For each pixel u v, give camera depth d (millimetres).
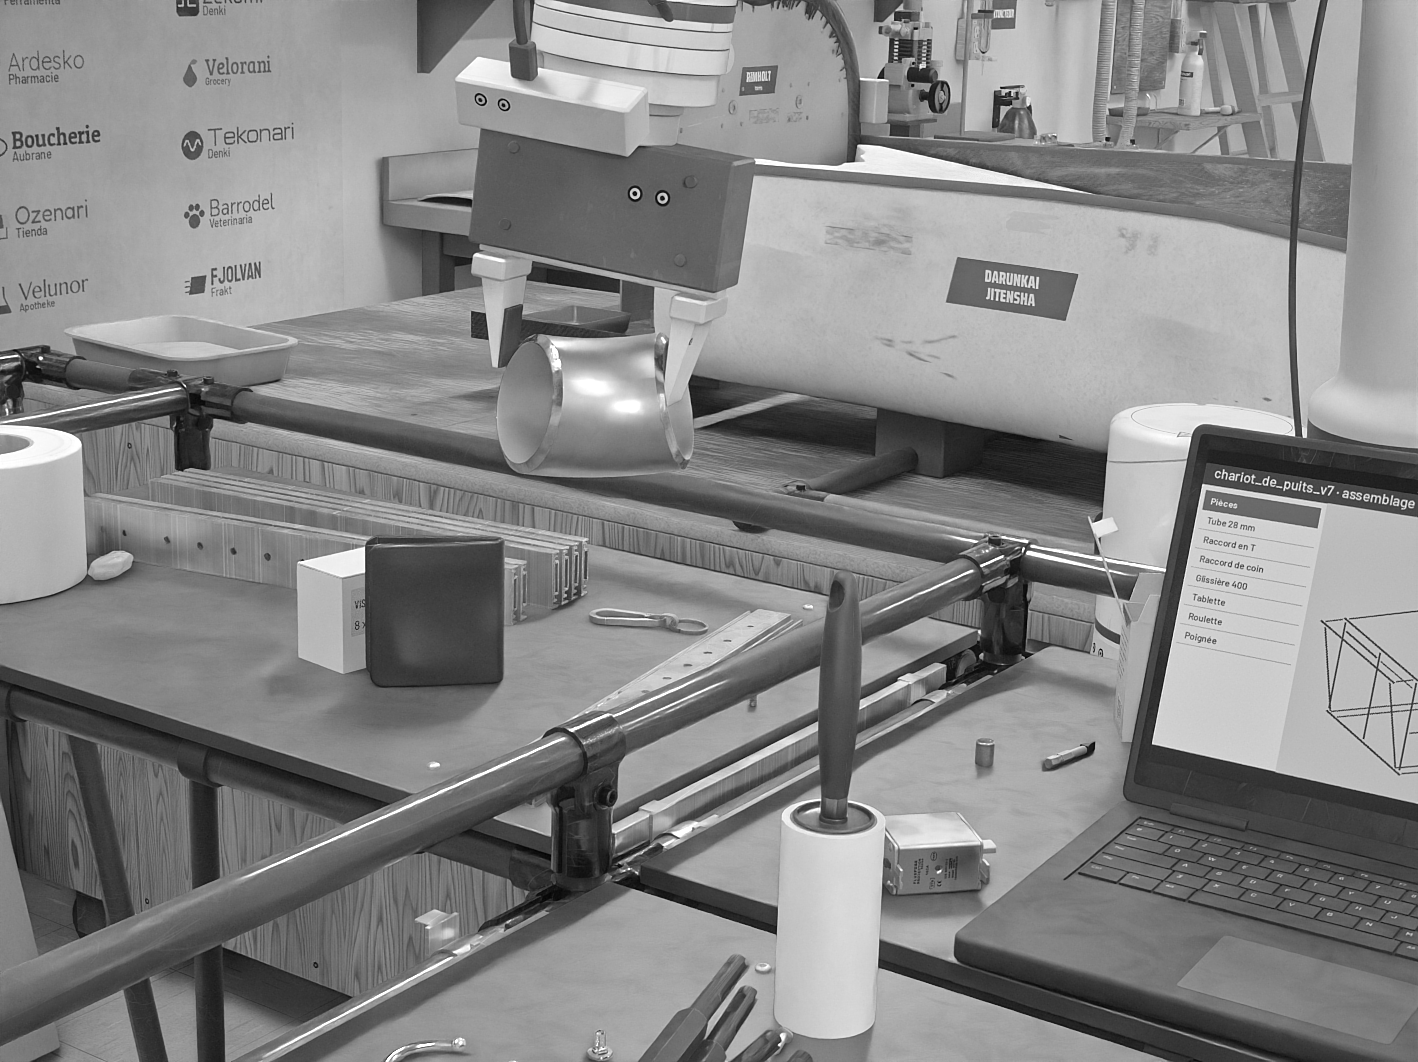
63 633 1625
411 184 4178
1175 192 2753
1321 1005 1075
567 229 1149
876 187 2436
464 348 3230
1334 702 1268
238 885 1026
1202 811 1297
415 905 2675
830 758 1045
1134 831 1279
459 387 2962
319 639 1568
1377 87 1536
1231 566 1306
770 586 1792
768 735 1468
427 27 4156
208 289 3833
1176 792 1309
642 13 1080
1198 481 1322
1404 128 1524
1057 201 2294
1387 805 1248
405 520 1782
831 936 1050
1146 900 1191
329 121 4005
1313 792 1269
